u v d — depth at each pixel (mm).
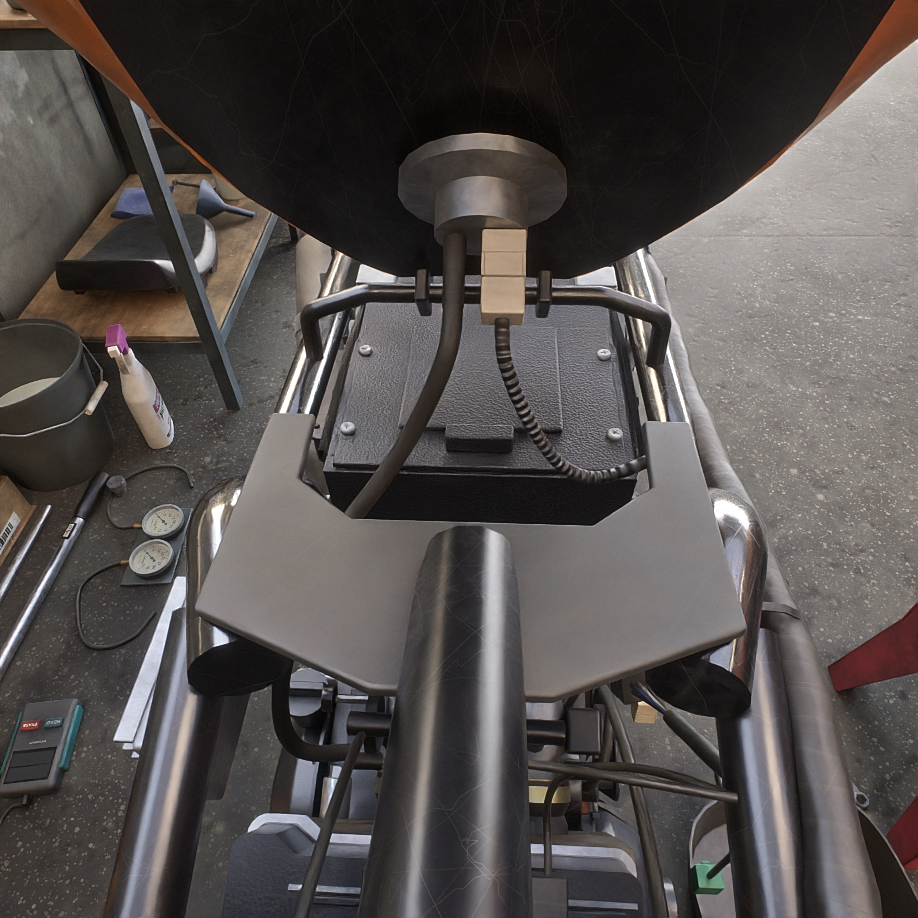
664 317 411
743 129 275
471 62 267
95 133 1794
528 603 249
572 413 423
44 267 1595
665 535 275
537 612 245
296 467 311
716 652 239
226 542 274
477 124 296
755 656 249
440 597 235
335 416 462
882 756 997
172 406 1530
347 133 298
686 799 963
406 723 193
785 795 241
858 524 1276
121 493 1352
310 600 251
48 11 225
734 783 249
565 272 395
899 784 971
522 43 258
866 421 1456
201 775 257
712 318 1708
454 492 410
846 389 1524
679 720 336
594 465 394
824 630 1133
